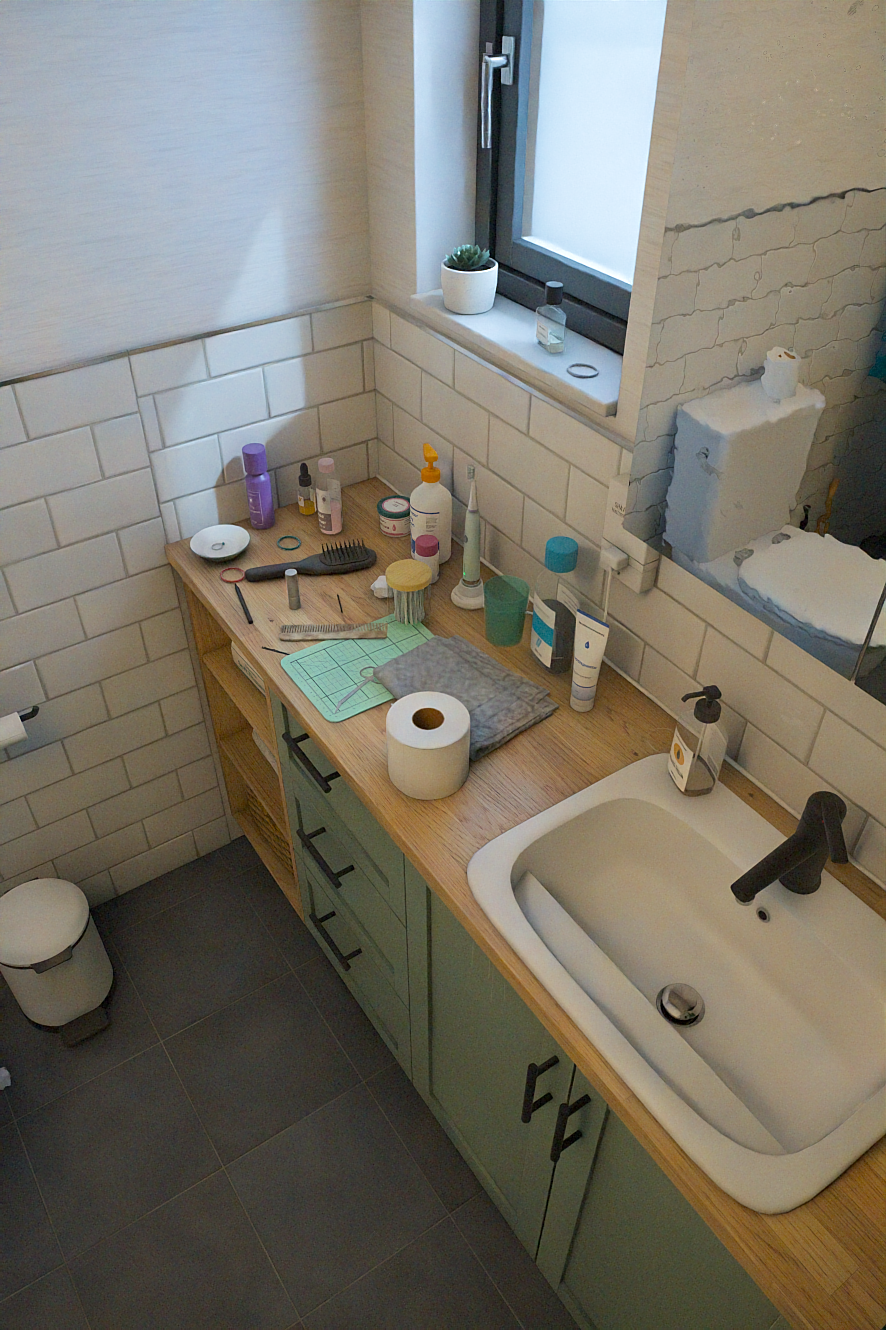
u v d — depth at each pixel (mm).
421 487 1652
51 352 1474
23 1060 1906
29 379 1468
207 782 2173
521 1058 1268
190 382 1626
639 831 1326
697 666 1355
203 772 2148
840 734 1172
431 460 1612
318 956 2100
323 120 1513
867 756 1148
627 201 1345
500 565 1697
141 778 2053
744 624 1243
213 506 1786
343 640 1558
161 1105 1843
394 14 1386
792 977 1186
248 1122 1820
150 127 1377
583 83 1329
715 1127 1001
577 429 1382
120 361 1536
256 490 1754
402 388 1755
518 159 1478
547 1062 1136
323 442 1847
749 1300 972
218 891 2226
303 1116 1831
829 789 1223
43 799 1933
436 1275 1622
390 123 1496
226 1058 1918
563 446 1423
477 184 1555
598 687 1481
